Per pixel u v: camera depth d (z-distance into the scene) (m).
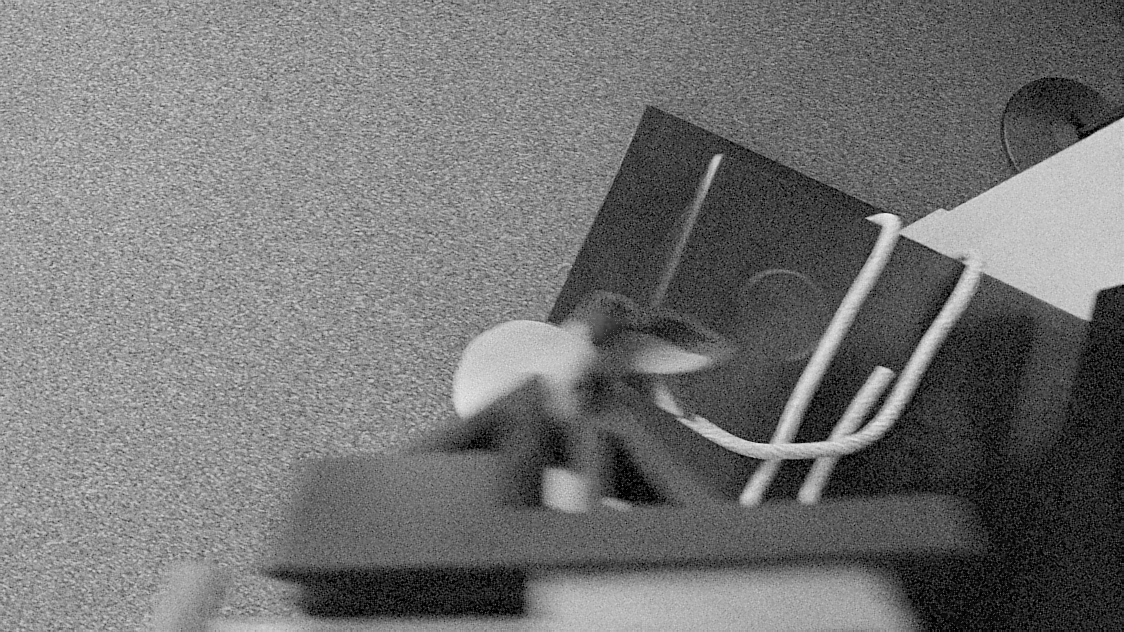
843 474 0.427
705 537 0.074
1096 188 0.652
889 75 1.207
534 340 0.264
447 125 1.117
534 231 1.091
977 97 1.213
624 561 0.073
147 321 1.012
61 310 1.005
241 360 1.012
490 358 0.239
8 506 0.942
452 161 1.105
